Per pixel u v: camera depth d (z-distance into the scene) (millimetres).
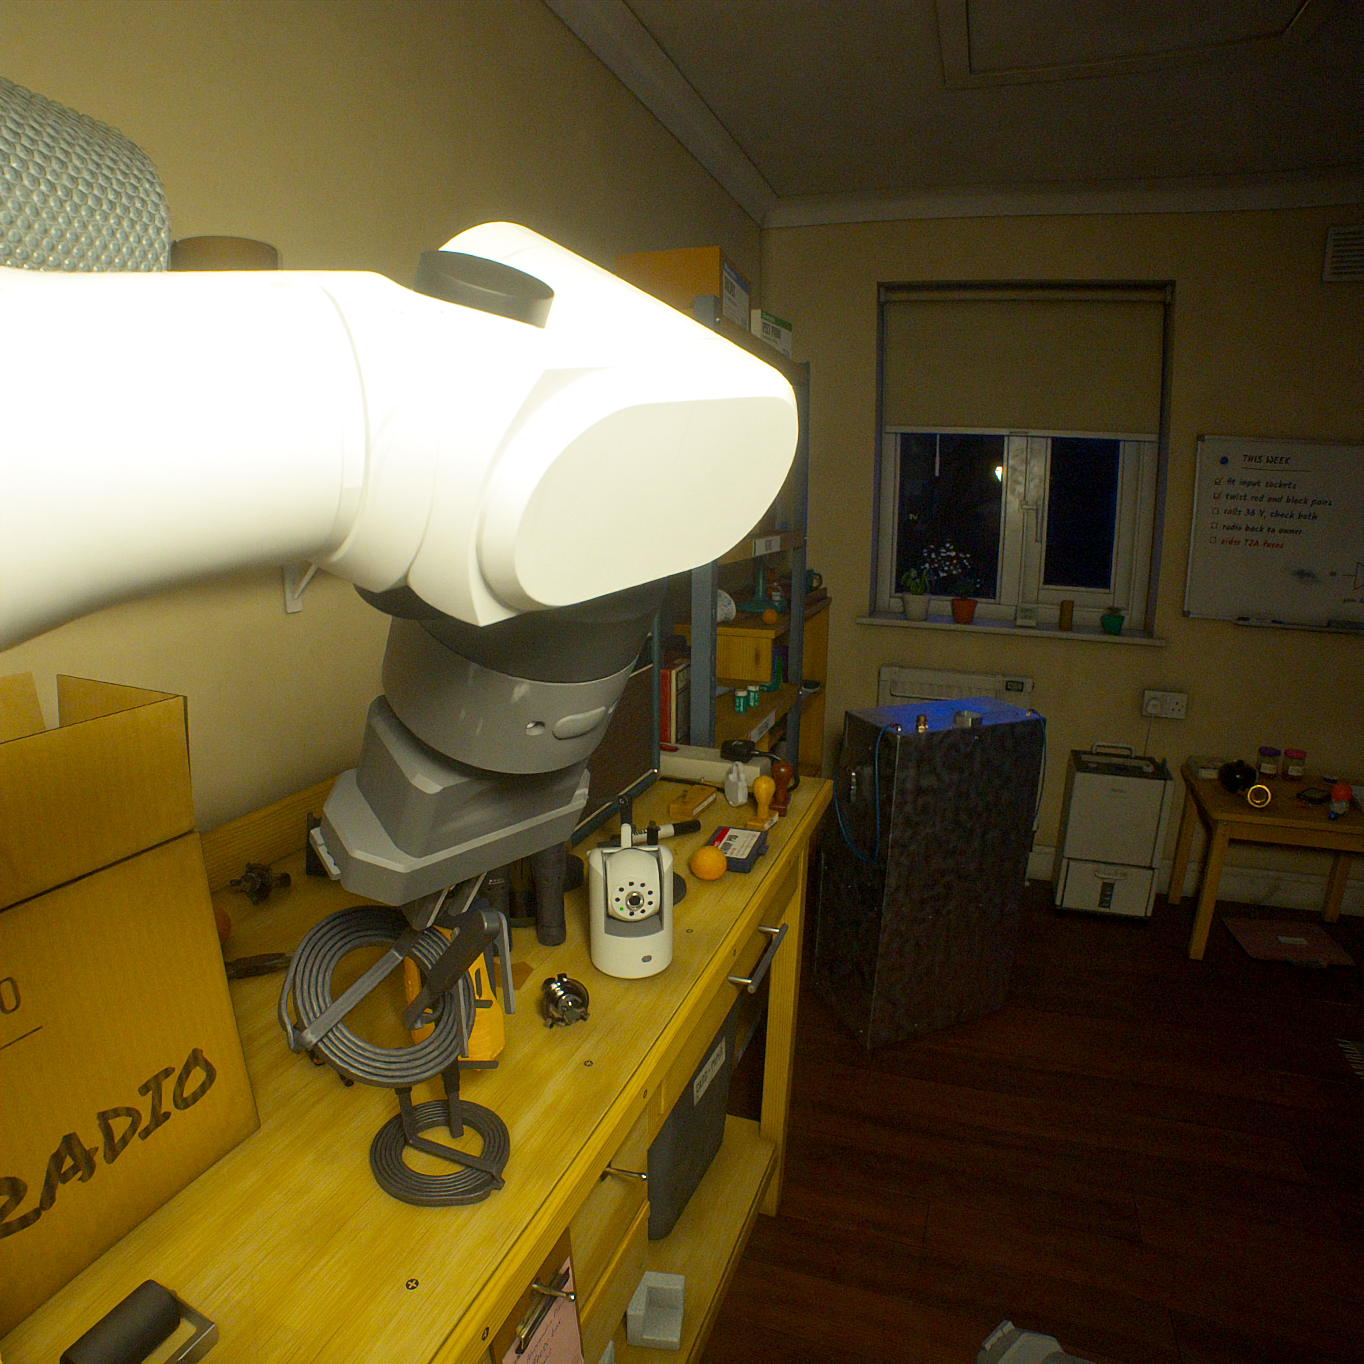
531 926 859
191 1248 436
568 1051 655
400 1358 380
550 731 273
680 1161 1197
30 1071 386
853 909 2027
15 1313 383
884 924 1909
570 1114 580
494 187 1329
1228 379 2348
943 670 2829
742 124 2099
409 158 1121
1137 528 2708
